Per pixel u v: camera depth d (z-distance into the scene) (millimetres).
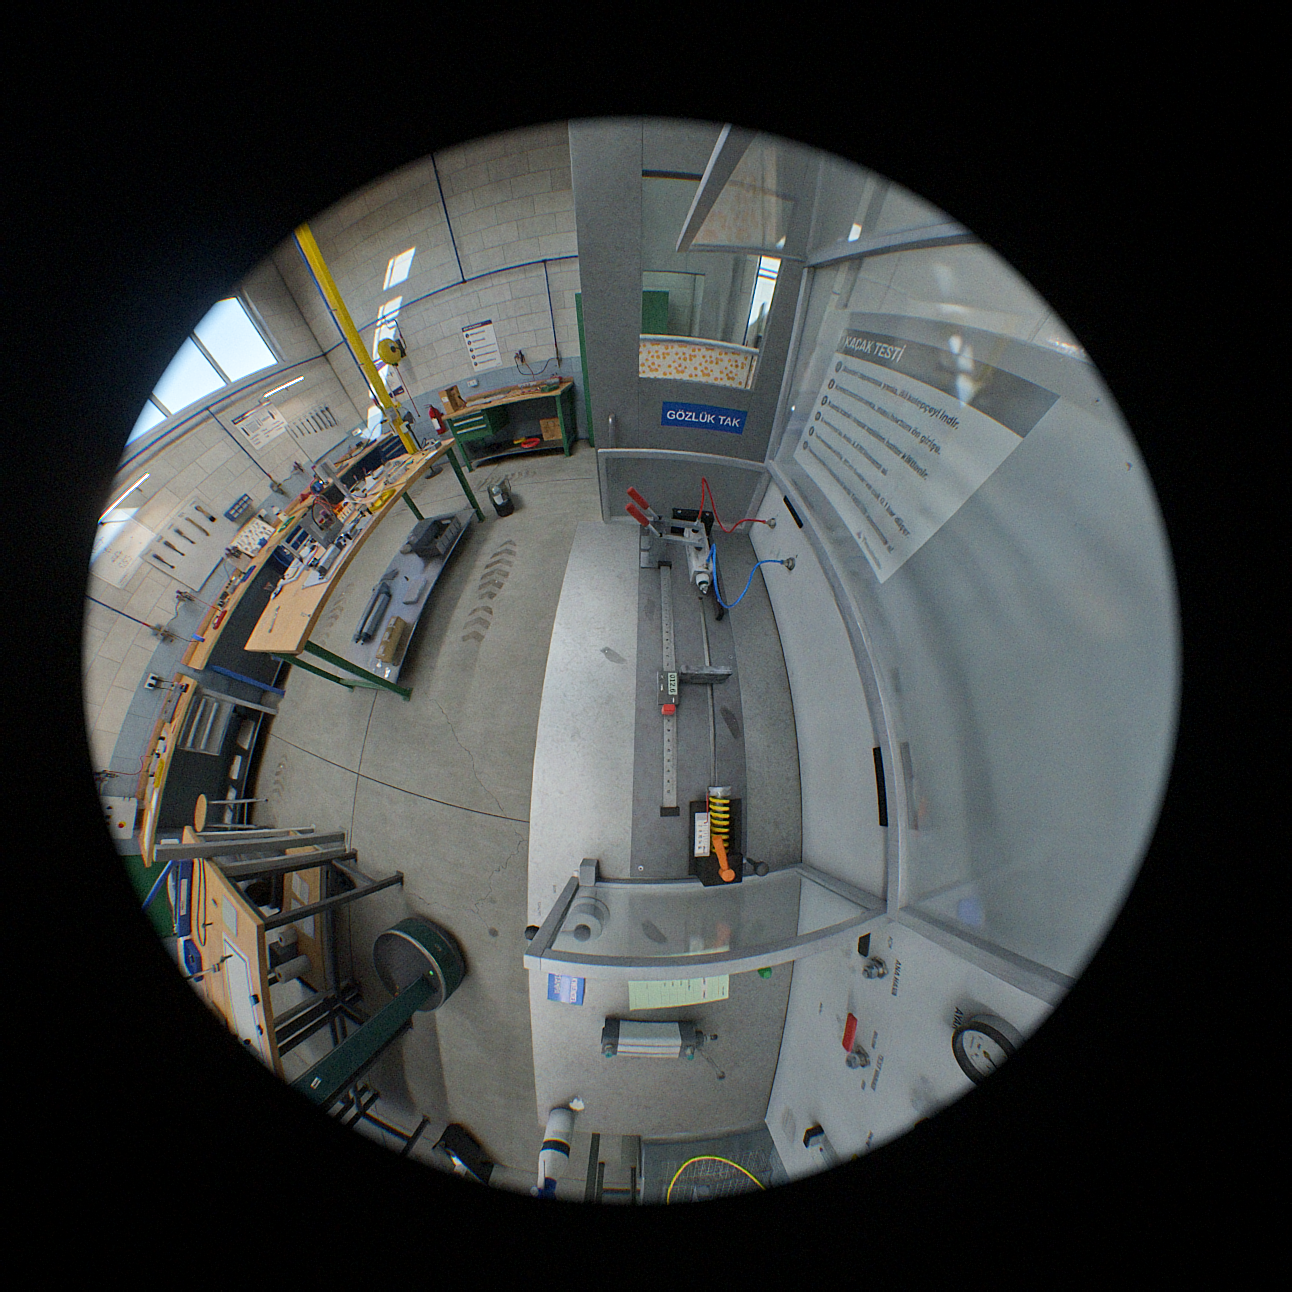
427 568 1716
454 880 997
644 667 561
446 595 1798
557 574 1847
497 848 1105
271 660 1370
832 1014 149
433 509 2393
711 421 660
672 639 574
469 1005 631
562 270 981
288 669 1510
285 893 568
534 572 1861
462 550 2016
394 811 1126
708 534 732
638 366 502
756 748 502
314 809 1027
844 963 189
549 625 1665
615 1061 193
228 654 982
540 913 359
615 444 760
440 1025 517
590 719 530
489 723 1397
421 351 1429
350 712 1374
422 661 1558
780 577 592
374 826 1064
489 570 1889
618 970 162
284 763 1127
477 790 1233
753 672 572
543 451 2866
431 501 2490
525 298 1199
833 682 400
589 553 722
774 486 561
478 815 1175
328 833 891
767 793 462
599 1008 263
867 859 241
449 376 1837
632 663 581
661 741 497
